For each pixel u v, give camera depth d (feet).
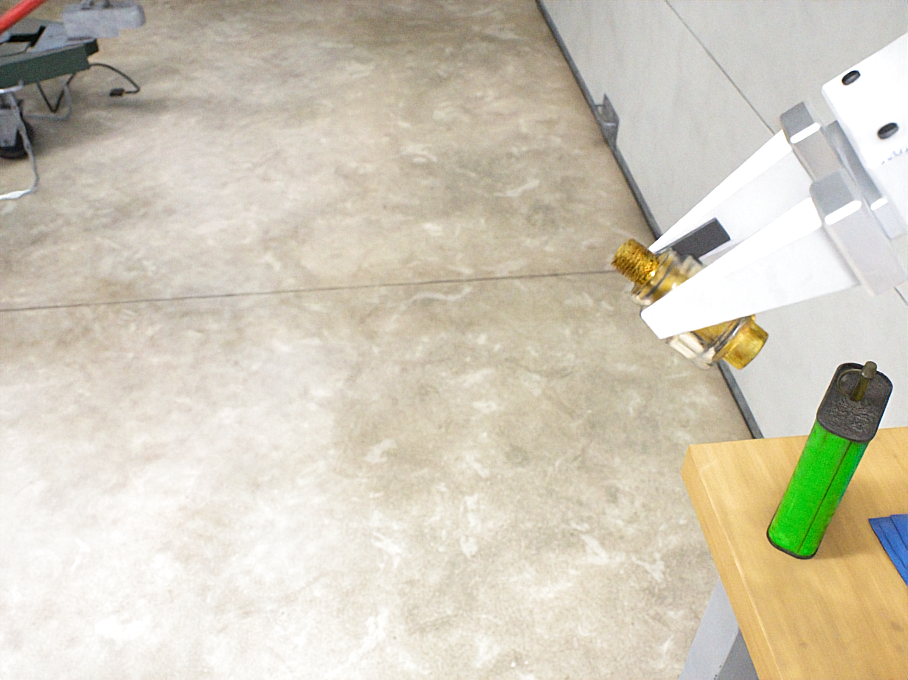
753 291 0.883
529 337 6.959
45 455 6.000
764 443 2.217
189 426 6.216
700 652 2.591
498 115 9.773
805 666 1.762
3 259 7.700
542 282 7.493
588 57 9.772
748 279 0.875
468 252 7.810
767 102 5.523
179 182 8.671
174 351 6.806
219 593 5.208
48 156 9.059
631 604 5.173
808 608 1.862
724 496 2.089
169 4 12.278
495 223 8.158
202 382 6.550
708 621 2.509
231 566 5.350
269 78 10.455
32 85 10.329
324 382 6.560
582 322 7.102
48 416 6.276
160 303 7.246
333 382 6.561
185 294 7.337
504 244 7.907
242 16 11.932
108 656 4.893
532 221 8.189
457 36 11.438
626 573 5.333
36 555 5.390
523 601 5.185
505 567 5.362
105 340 6.897
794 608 1.862
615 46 8.714
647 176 8.033
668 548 5.471
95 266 7.625
